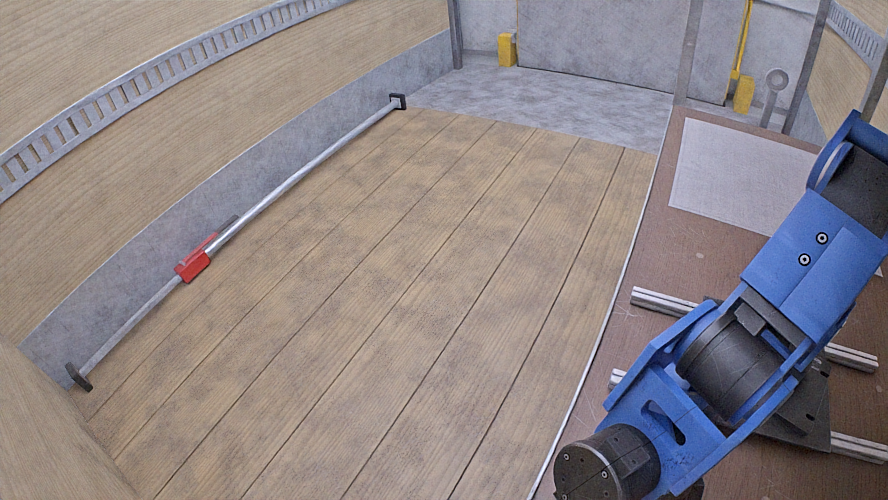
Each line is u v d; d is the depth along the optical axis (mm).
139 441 1076
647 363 242
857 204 192
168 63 1264
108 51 1057
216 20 1360
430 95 2571
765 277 222
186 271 1511
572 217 1600
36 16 810
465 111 2336
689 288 620
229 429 1102
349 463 1017
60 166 1044
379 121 2352
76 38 947
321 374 1217
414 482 970
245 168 1728
